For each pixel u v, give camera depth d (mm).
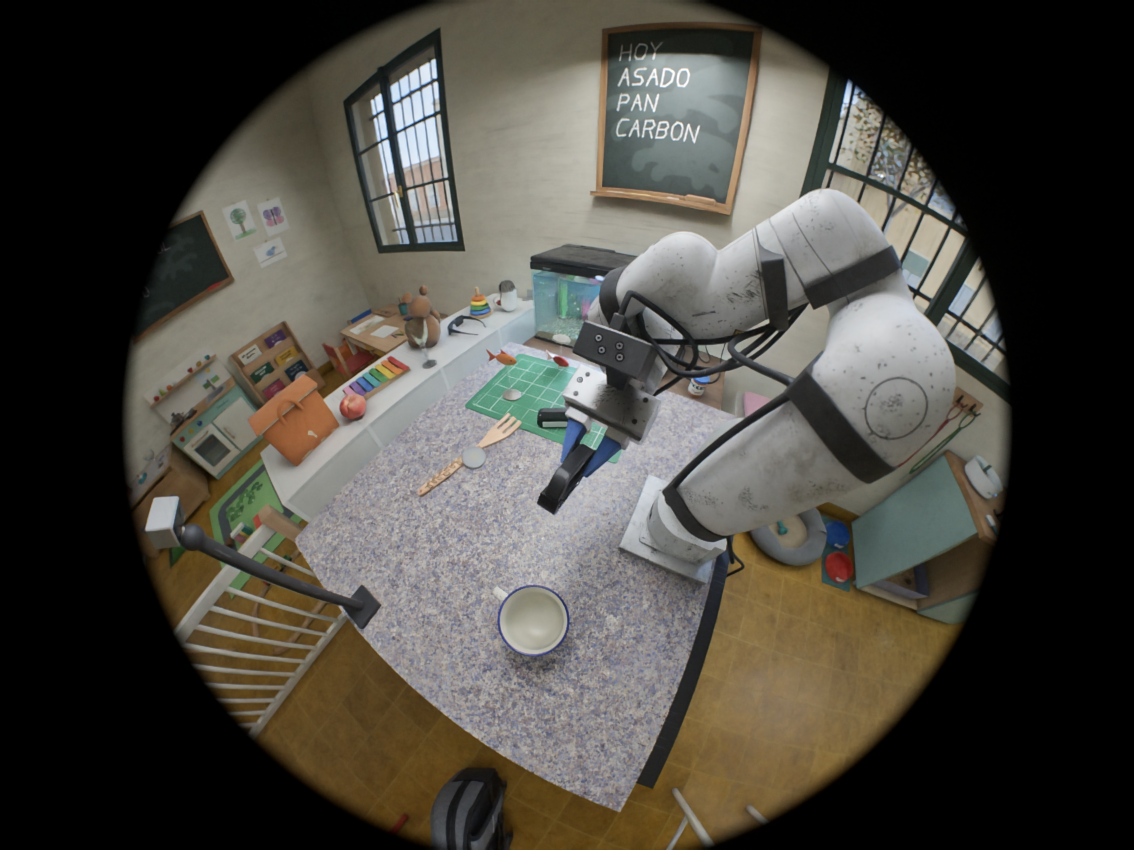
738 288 185
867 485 1027
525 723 271
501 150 922
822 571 1048
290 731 476
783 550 1086
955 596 520
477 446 623
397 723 643
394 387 901
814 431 117
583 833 396
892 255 95
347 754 495
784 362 980
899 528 801
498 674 321
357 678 736
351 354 2275
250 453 1530
